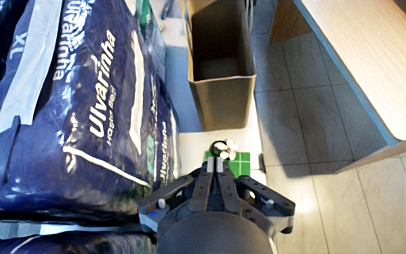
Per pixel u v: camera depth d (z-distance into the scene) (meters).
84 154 0.230
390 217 1.392
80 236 0.233
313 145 1.616
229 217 0.127
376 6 1.123
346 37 1.073
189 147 0.789
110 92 0.295
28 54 0.245
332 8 1.149
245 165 0.741
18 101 0.221
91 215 0.287
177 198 0.218
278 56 1.937
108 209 0.287
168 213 0.172
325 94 1.755
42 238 0.200
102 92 0.281
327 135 1.632
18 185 0.193
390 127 0.888
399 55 1.005
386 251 1.329
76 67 0.248
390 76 0.971
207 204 0.179
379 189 1.459
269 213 0.176
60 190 0.202
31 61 0.241
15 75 0.235
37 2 0.278
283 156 1.611
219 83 0.542
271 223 0.158
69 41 0.253
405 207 1.404
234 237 0.114
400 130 0.880
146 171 0.401
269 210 0.179
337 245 1.369
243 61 0.737
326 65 1.851
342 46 1.056
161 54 0.818
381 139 1.577
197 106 0.639
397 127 0.885
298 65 1.881
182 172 0.758
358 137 1.601
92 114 0.250
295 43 1.969
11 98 0.223
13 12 0.320
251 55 0.562
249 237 0.117
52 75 0.239
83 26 0.266
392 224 1.377
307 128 1.668
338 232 1.394
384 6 1.118
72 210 0.242
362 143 1.582
